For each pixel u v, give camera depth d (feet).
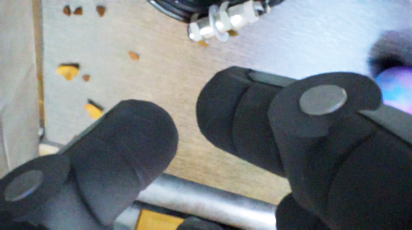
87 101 1.083
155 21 0.866
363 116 0.172
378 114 0.172
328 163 0.167
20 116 3.913
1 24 2.976
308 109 0.189
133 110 0.256
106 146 0.238
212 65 0.931
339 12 0.789
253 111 0.216
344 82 0.200
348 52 0.853
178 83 0.988
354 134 0.165
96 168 0.230
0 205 0.214
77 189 0.222
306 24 0.819
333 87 0.197
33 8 3.416
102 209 0.230
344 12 0.787
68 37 0.932
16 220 0.200
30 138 4.408
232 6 0.764
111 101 1.069
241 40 0.870
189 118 1.074
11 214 0.204
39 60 3.846
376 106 0.178
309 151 0.182
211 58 0.917
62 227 0.213
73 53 0.966
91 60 0.974
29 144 4.434
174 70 0.959
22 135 4.127
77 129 1.178
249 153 0.223
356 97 0.187
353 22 0.800
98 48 0.943
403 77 0.792
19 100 3.766
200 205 1.400
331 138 0.171
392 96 0.794
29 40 3.584
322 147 0.173
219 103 0.236
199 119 0.252
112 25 0.890
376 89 0.187
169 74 0.970
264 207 1.422
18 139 4.045
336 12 0.790
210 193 1.400
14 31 3.228
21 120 3.972
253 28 0.843
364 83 0.194
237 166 1.196
